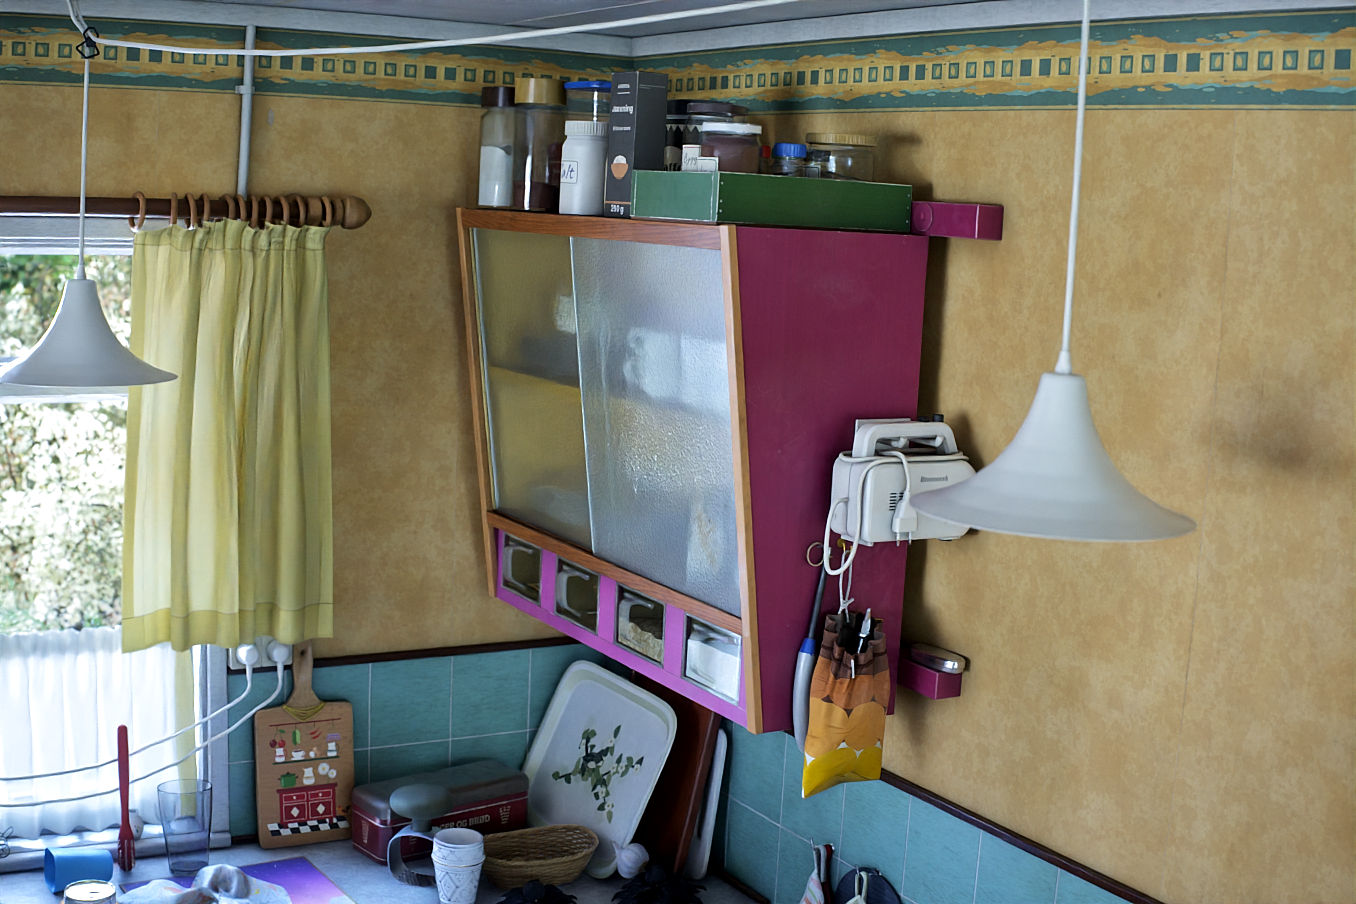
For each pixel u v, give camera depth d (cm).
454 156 283.3
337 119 271.9
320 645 284.4
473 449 293.5
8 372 215.2
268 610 272.7
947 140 226.3
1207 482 189.4
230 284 255.6
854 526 214.8
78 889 230.7
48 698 264.9
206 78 259.7
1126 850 201.6
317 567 273.7
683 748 281.6
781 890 265.1
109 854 259.1
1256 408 182.8
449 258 285.8
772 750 266.1
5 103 244.5
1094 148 202.7
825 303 216.7
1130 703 200.7
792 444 217.4
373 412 283.1
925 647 230.5
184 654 274.0
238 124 263.6
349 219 264.1
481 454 284.1
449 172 283.3
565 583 271.6
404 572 290.4
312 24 265.7
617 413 241.4
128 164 255.7
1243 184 182.9
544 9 256.5
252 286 259.0
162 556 262.9
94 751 268.4
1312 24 173.1
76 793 271.4
